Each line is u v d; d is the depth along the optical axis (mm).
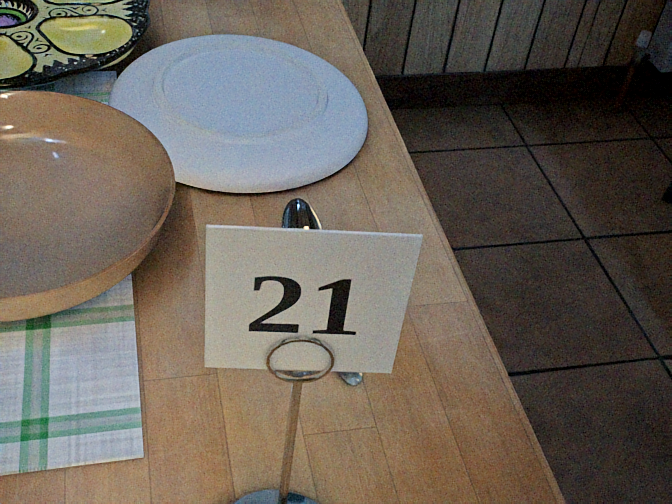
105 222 573
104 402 480
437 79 2007
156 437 470
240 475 457
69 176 604
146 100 657
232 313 309
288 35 786
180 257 570
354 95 698
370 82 742
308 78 700
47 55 677
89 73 709
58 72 658
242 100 668
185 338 521
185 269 562
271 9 817
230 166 615
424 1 1870
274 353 325
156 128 634
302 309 309
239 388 498
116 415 474
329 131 653
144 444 466
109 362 500
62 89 690
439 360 526
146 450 463
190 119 635
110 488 446
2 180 594
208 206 609
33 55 673
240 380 502
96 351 505
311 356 327
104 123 618
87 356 502
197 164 615
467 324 549
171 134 630
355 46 783
